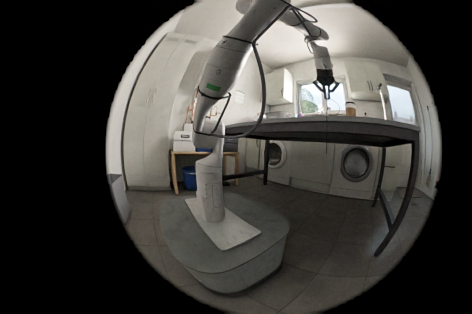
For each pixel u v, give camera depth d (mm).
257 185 1724
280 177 1854
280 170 1853
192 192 1107
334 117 452
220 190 351
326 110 2058
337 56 1648
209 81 190
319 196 1372
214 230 276
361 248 360
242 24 105
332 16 530
